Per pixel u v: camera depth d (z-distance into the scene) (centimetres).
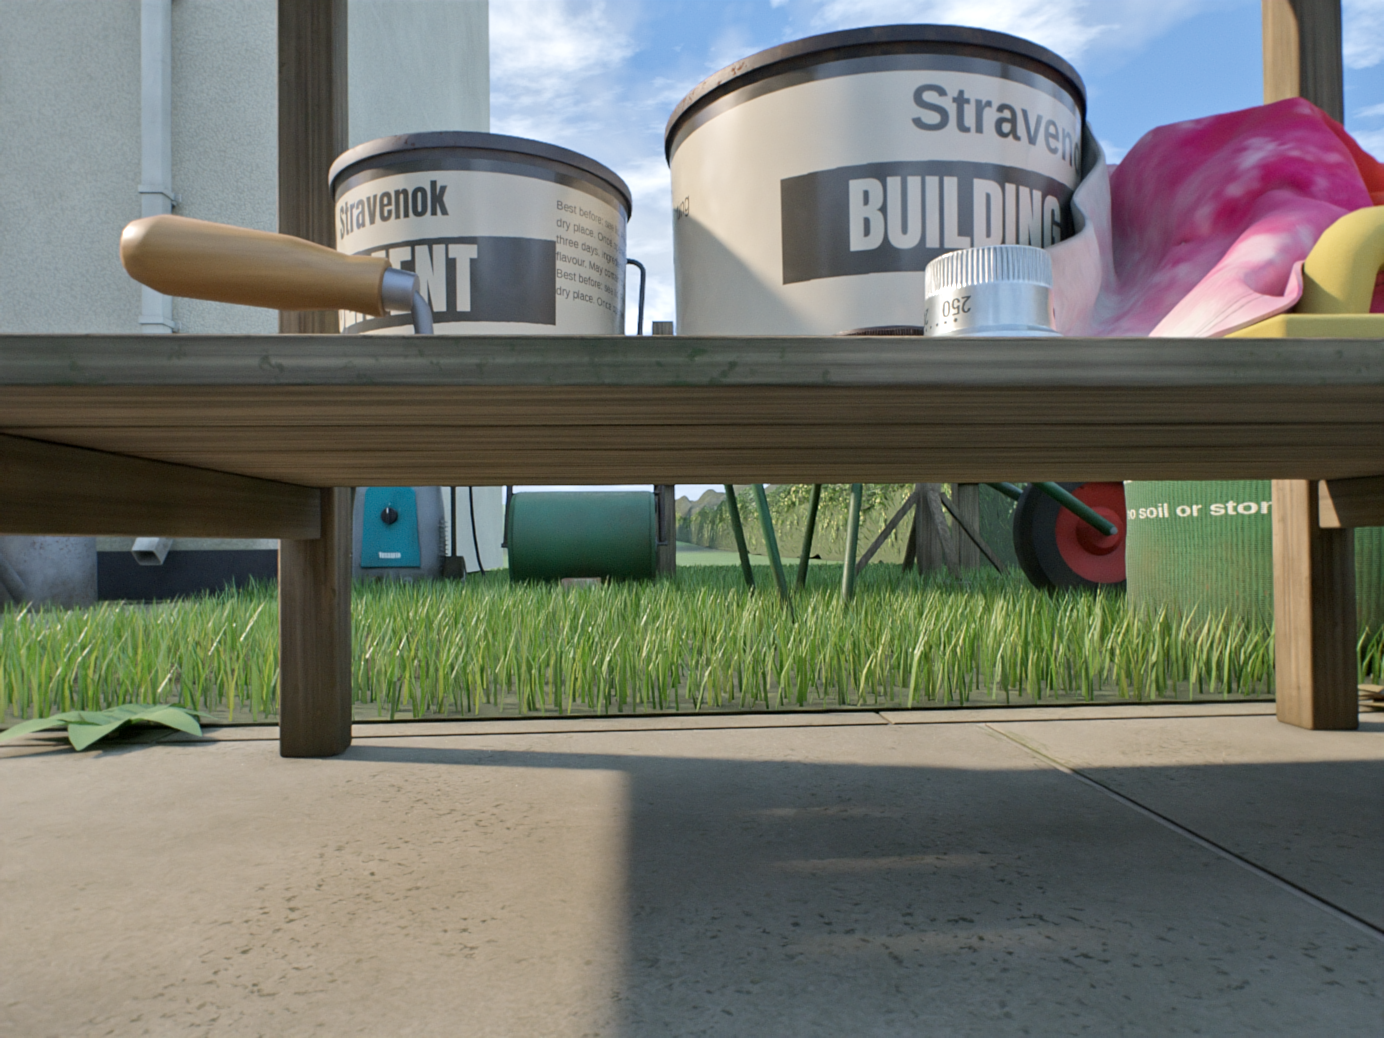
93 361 26.1
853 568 166.6
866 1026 30.7
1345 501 73.6
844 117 47.2
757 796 58.6
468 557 571.2
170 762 69.8
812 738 75.7
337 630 71.8
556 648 104.6
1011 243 47.9
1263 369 28.4
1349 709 76.5
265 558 297.2
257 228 299.2
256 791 61.2
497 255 51.9
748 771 65.0
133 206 296.7
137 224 33.7
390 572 265.4
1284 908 40.0
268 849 49.4
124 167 296.7
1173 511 120.4
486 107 659.7
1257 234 41.2
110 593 293.8
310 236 71.6
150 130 286.0
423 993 33.3
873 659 97.4
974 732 77.3
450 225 51.5
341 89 74.2
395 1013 31.9
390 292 34.9
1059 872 44.6
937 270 30.9
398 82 412.9
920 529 272.4
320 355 26.6
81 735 73.2
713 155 51.7
